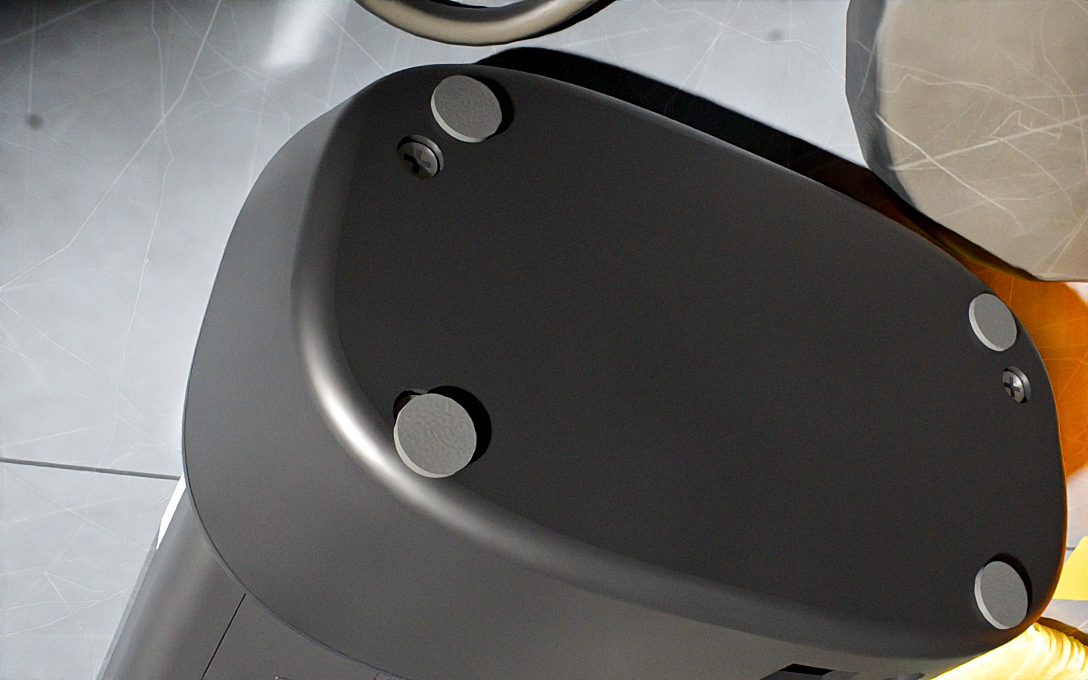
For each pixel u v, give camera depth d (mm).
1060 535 169
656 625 140
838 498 152
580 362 141
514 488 131
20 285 180
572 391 139
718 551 140
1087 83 171
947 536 158
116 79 163
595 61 173
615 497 136
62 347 188
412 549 133
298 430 131
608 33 171
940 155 181
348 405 126
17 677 235
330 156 138
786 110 183
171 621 186
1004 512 165
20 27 156
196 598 182
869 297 169
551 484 133
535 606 138
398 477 126
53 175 170
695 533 139
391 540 133
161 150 171
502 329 138
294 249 134
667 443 143
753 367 154
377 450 126
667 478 141
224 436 143
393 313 132
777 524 146
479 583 136
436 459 127
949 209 188
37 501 207
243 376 139
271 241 142
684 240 157
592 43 171
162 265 182
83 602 224
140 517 213
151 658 192
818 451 153
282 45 164
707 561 139
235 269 150
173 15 159
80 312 185
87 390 194
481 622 144
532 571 132
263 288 139
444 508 127
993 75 171
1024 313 217
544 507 131
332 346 127
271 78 167
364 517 132
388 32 166
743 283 159
